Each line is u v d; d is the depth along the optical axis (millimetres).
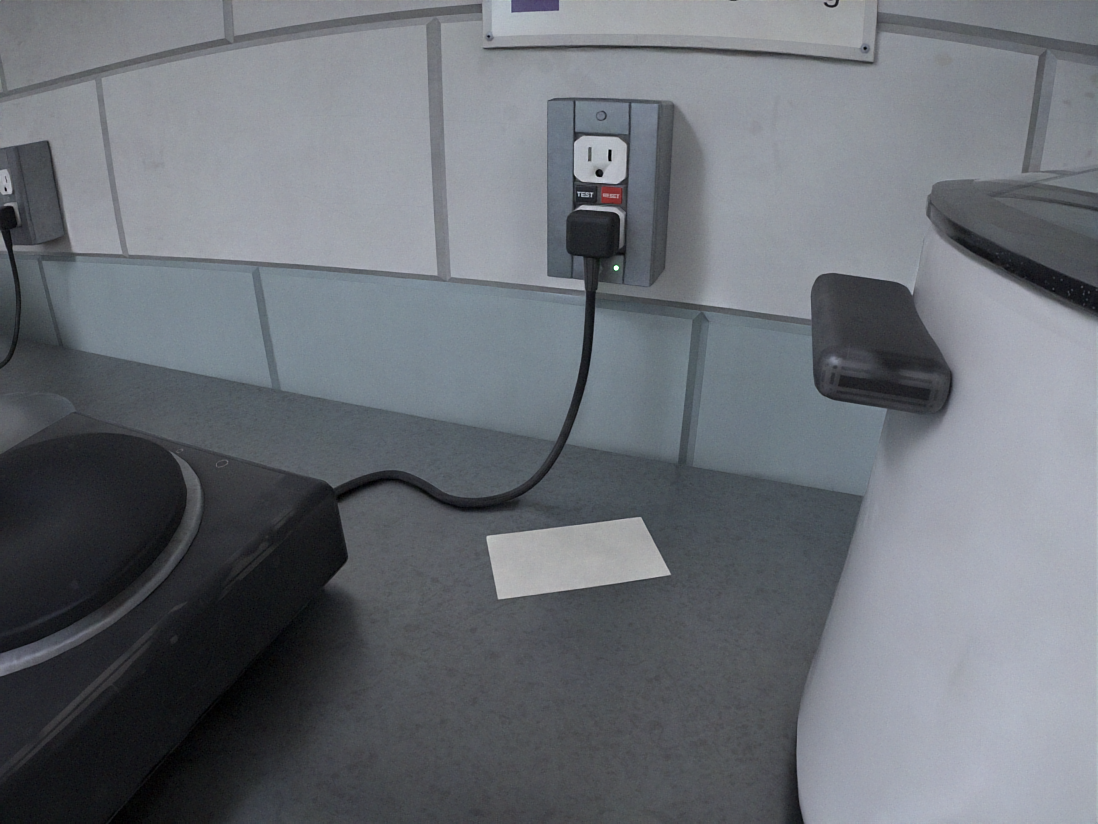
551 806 253
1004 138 340
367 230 520
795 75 370
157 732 236
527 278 492
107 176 596
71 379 632
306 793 252
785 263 424
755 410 477
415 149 476
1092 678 109
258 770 259
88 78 553
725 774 265
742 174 408
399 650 331
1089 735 111
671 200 432
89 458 330
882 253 399
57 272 693
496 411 555
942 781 147
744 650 331
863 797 179
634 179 388
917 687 157
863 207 391
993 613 131
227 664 278
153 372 646
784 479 493
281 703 295
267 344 616
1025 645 123
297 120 497
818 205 400
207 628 264
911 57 341
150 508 292
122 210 608
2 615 218
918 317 172
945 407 149
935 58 336
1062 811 118
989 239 128
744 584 377
